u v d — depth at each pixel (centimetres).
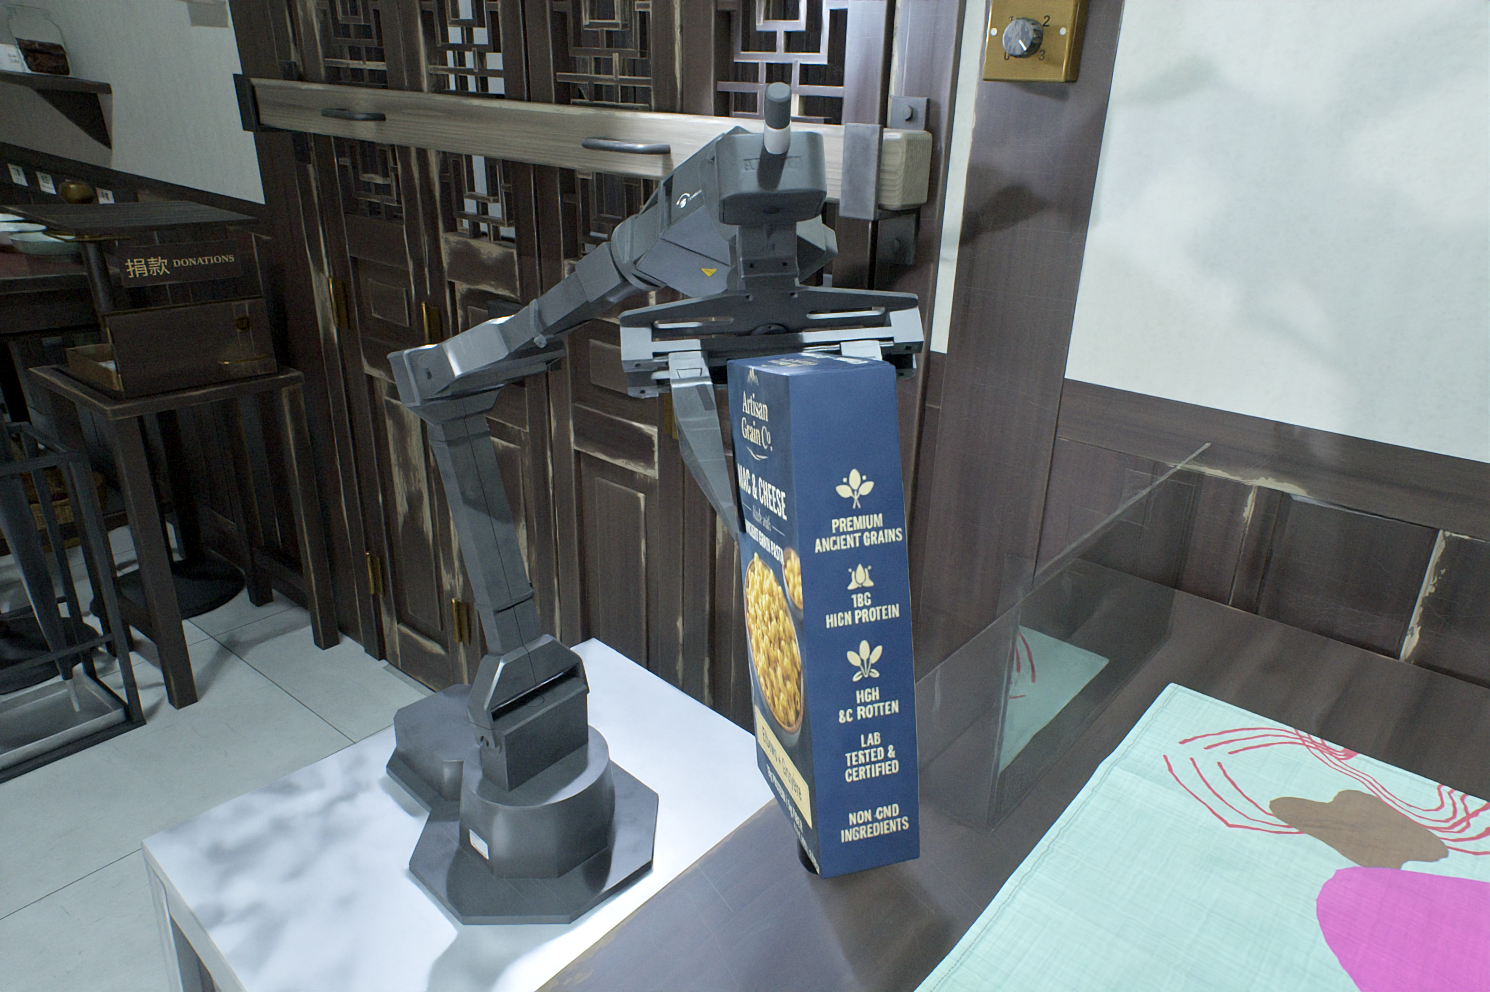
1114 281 99.3
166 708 208.2
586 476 163.1
